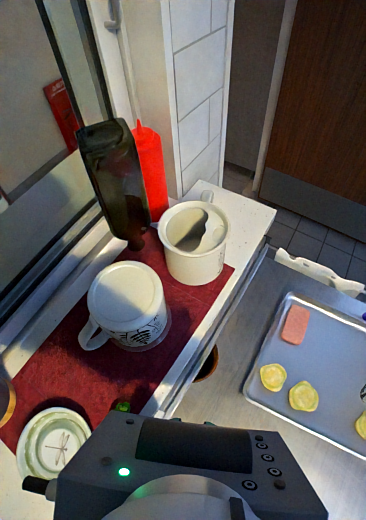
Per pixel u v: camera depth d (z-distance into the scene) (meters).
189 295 0.418
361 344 0.537
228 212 0.509
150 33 0.293
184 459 0.139
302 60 1.111
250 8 1.169
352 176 1.400
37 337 0.392
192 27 0.321
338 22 0.933
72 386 0.349
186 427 0.156
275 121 1.416
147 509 0.082
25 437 0.298
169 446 0.143
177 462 0.138
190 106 0.409
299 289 0.615
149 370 0.360
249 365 0.531
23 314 0.382
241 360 0.537
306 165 1.516
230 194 0.534
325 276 0.657
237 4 1.183
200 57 0.368
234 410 0.486
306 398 0.480
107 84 0.337
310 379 0.507
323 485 0.410
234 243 0.471
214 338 0.401
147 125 0.416
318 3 0.920
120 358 0.369
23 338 0.389
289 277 0.633
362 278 1.567
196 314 0.401
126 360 0.368
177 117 0.394
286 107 1.321
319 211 1.707
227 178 2.067
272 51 1.273
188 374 0.382
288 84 1.226
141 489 0.110
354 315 0.574
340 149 1.328
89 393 0.344
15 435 0.315
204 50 0.368
